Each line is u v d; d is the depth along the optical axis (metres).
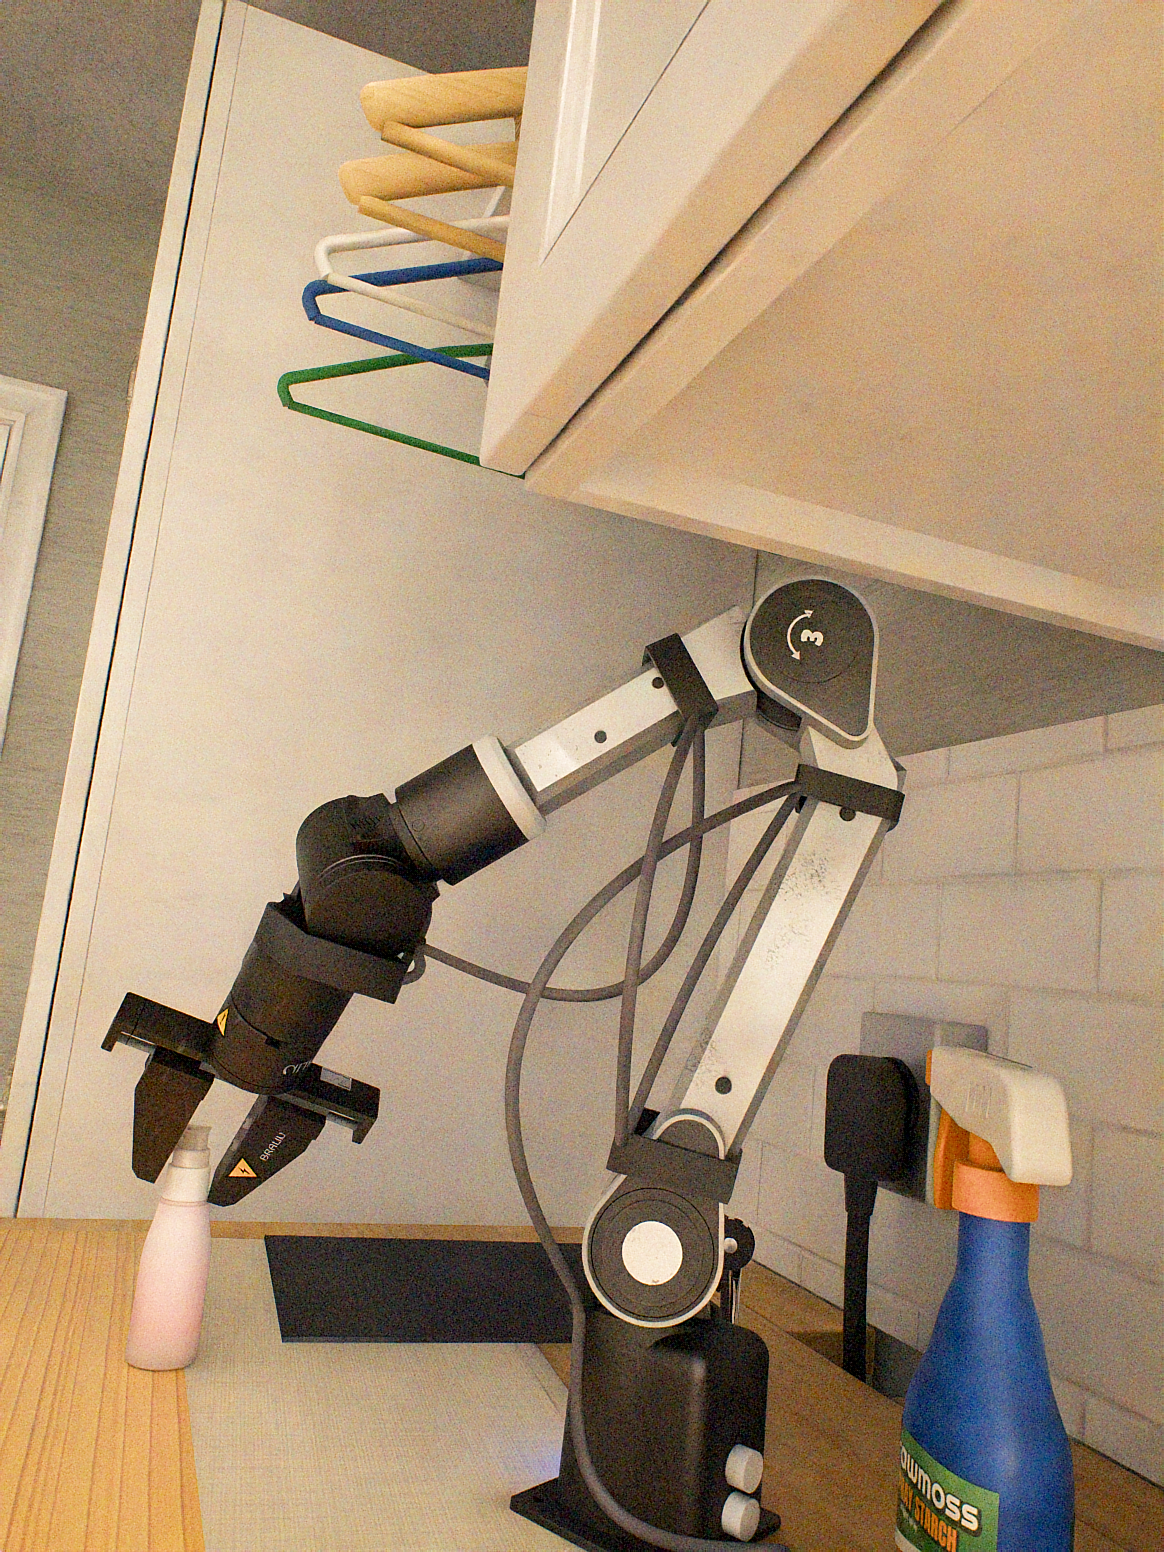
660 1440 0.489
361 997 1.027
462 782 0.561
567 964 1.102
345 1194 1.004
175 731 0.994
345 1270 0.842
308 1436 0.567
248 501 1.038
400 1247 0.921
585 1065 1.098
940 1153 0.504
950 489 0.478
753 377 0.406
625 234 0.331
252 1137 0.635
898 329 0.367
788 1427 0.644
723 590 1.211
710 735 1.186
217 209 1.056
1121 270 0.326
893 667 0.970
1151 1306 0.637
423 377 1.113
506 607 1.119
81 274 1.902
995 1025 0.783
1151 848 0.684
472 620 1.104
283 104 1.090
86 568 1.856
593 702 0.567
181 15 1.524
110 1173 0.938
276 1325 0.721
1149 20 0.244
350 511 1.072
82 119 1.745
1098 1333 0.667
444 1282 0.838
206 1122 0.969
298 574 1.047
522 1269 0.894
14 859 1.772
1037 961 0.756
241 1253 0.871
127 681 0.983
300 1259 0.858
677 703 0.547
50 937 0.943
